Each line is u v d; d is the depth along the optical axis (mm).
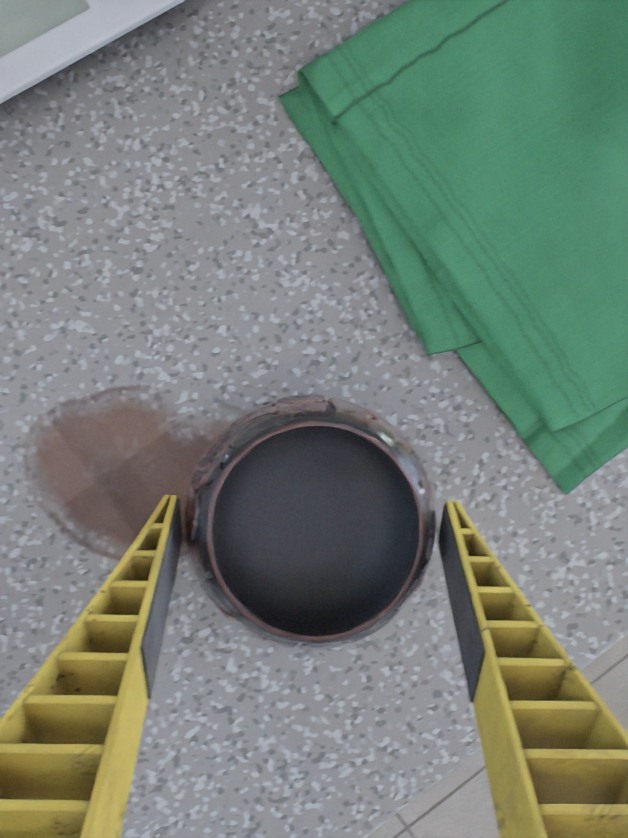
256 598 266
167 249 285
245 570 270
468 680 202
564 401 289
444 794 1191
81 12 265
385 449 228
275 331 287
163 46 287
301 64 291
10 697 276
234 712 283
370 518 277
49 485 279
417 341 292
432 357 292
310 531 278
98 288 283
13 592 277
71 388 281
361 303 290
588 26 290
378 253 286
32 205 281
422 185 284
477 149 286
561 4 288
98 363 282
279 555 275
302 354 288
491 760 181
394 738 287
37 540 279
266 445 272
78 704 170
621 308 290
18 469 279
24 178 281
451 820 1191
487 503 292
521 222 287
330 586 273
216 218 287
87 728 175
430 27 280
